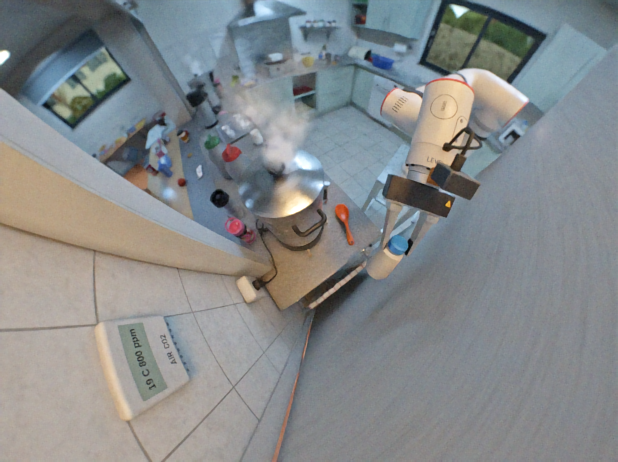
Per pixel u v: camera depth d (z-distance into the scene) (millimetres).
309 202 331
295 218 356
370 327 314
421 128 174
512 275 103
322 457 82
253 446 94
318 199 372
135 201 118
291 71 1595
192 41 859
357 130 2346
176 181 879
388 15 1053
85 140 1207
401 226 1694
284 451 108
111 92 1149
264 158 377
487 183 285
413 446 53
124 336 76
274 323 471
